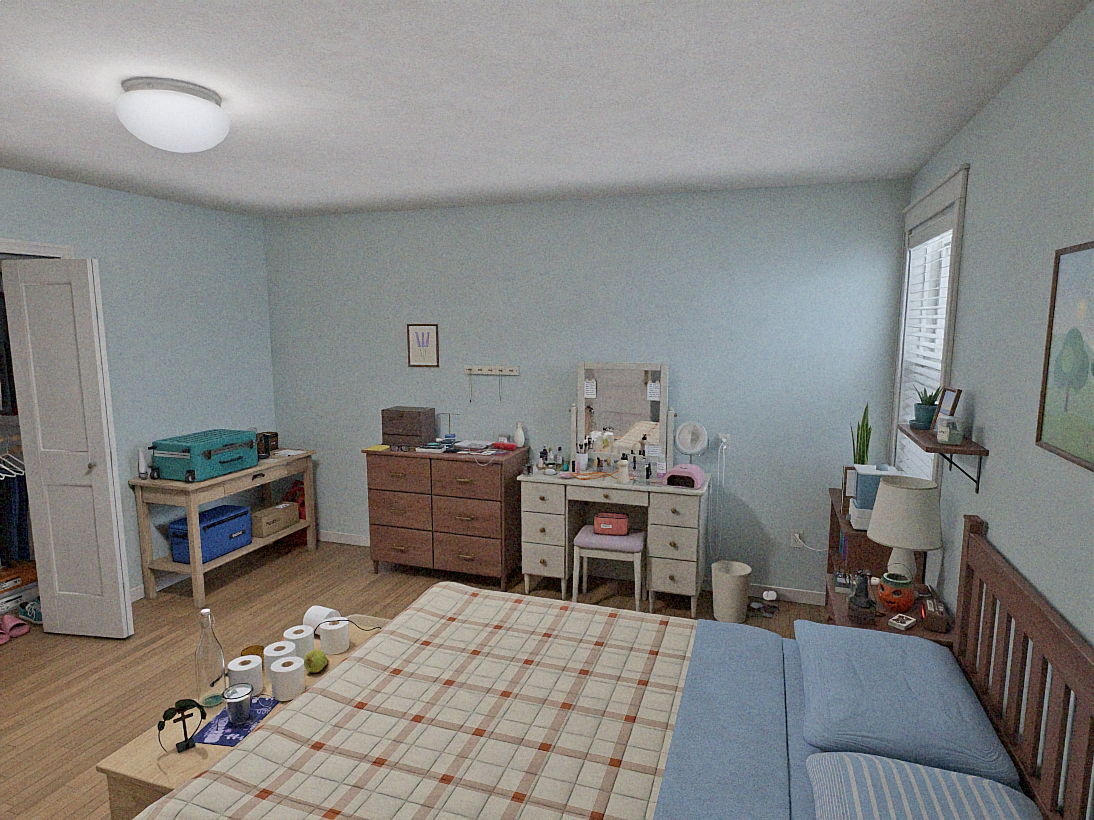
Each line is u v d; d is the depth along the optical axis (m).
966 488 2.272
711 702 1.877
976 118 2.349
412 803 1.491
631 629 2.312
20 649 3.338
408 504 4.123
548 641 2.240
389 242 4.455
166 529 4.105
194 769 1.783
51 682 3.033
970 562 2.031
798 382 3.721
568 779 1.569
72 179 3.413
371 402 4.674
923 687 1.734
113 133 2.573
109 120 2.405
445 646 2.207
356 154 2.905
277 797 1.500
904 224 3.445
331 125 2.471
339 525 4.912
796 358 3.707
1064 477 1.540
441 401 4.488
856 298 3.566
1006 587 1.729
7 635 3.434
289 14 1.572
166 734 1.933
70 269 3.166
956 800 1.329
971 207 2.360
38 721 2.739
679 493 3.552
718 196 3.727
